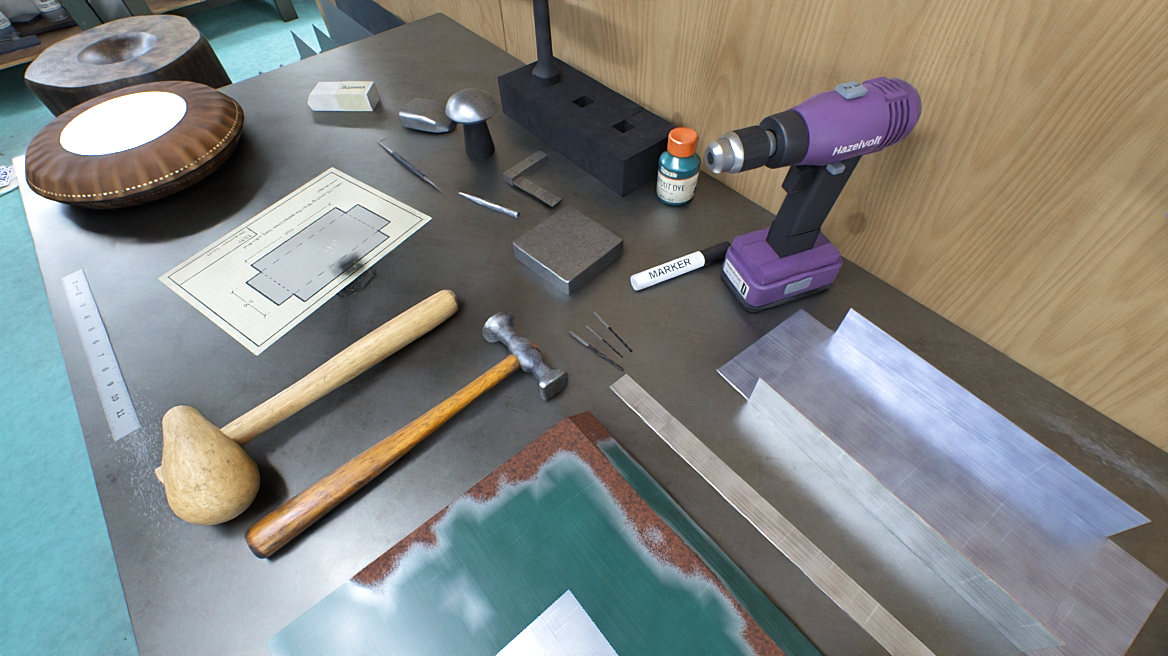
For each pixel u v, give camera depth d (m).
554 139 0.788
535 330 0.592
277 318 0.613
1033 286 0.499
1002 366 0.545
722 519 0.459
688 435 0.507
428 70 0.966
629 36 0.734
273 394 0.551
